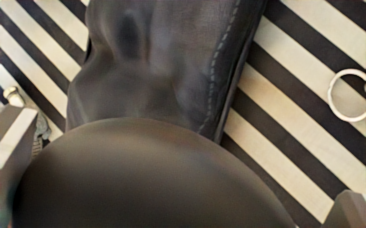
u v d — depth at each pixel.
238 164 0.121
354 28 0.293
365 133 0.302
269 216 0.114
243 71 0.338
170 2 0.311
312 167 0.325
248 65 0.335
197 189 0.111
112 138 0.113
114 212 0.112
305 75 0.316
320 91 0.312
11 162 0.110
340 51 0.301
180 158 0.112
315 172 0.324
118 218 0.112
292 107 0.324
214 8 0.296
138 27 0.337
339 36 0.299
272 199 0.119
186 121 0.329
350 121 0.300
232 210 0.111
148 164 0.111
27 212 0.117
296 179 0.332
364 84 0.297
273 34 0.322
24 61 0.450
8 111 0.123
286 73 0.322
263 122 0.337
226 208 0.111
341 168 0.315
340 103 0.307
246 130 0.345
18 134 0.115
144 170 0.111
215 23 0.299
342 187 0.316
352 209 0.127
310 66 0.313
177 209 0.110
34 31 0.436
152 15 0.321
